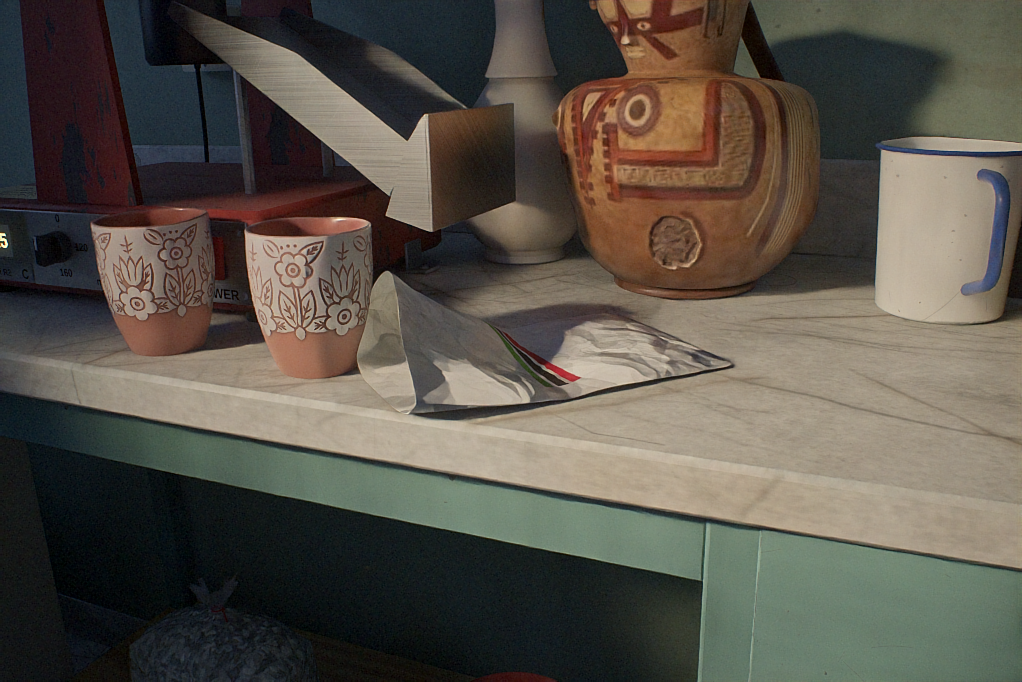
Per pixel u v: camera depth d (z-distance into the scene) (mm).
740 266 758
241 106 781
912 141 770
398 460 559
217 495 1442
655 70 754
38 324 762
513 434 523
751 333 695
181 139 1269
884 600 471
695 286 778
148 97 1272
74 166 769
